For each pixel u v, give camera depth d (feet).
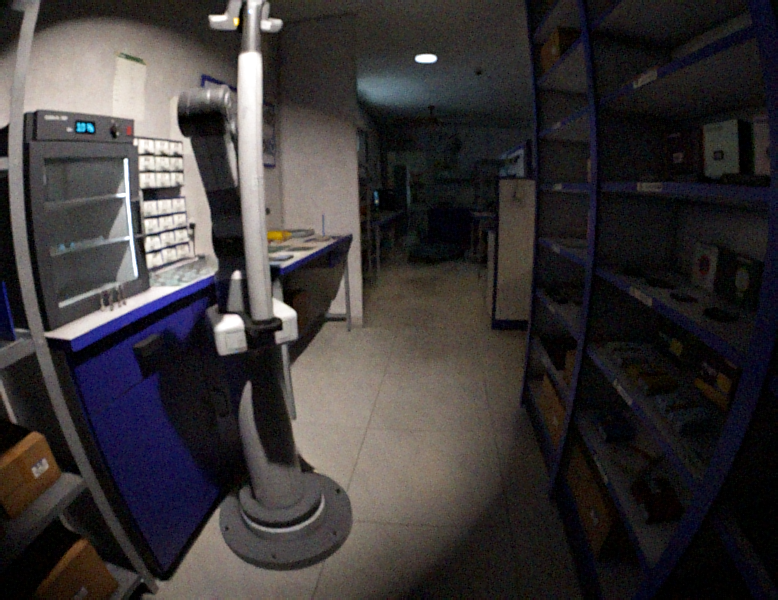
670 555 1.515
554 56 4.001
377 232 14.477
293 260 5.871
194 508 3.519
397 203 31.659
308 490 3.945
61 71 2.769
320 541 3.558
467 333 9.870
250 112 2.339
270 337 3.105
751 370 1.185
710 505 1.301
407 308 12.126
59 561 1.874
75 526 2.965
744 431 1.174
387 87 15.862
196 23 5.094
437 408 6.464
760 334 1.139
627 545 2.567
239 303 3.100
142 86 4.245
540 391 5.773
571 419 3.773
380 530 3.901
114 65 3.592
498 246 9.431
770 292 1.076
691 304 2.072
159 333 3.213
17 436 1.979
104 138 2.563
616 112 2.904
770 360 1.064
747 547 0.991
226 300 3.098
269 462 3.453
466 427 5.867
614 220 3.202
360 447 5.460
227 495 4.347
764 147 1.497
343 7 7.789
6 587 1.373
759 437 1.213
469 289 14.256
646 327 3.433
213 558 3.331
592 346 3.475
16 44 2.000
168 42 4.538
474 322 10.676
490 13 7.965
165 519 3.004
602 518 2.708
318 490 3.951
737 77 1.339
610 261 3.316
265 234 2.647
